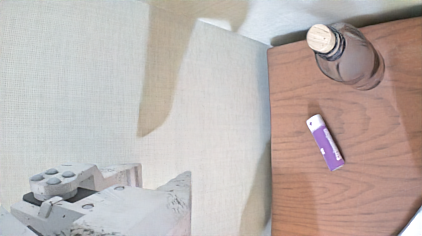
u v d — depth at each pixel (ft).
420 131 0.611
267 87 1.084
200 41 0.864
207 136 0.855
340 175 0.778
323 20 0.844
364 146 0.731
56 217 0.293
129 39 0.698
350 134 0.764
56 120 0.561
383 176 0.682
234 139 0.934
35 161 0.521
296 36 1.006
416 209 0.598
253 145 1.000
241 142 0.957
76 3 0.601
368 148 0.721
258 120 1.029
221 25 0.914
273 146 0.955
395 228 0.636
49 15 0.555
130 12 0.703
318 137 0.791
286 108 0.925
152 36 0.746
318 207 0.821
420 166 0.604
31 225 0.292
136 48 0.711
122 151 0.665
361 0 0.678
